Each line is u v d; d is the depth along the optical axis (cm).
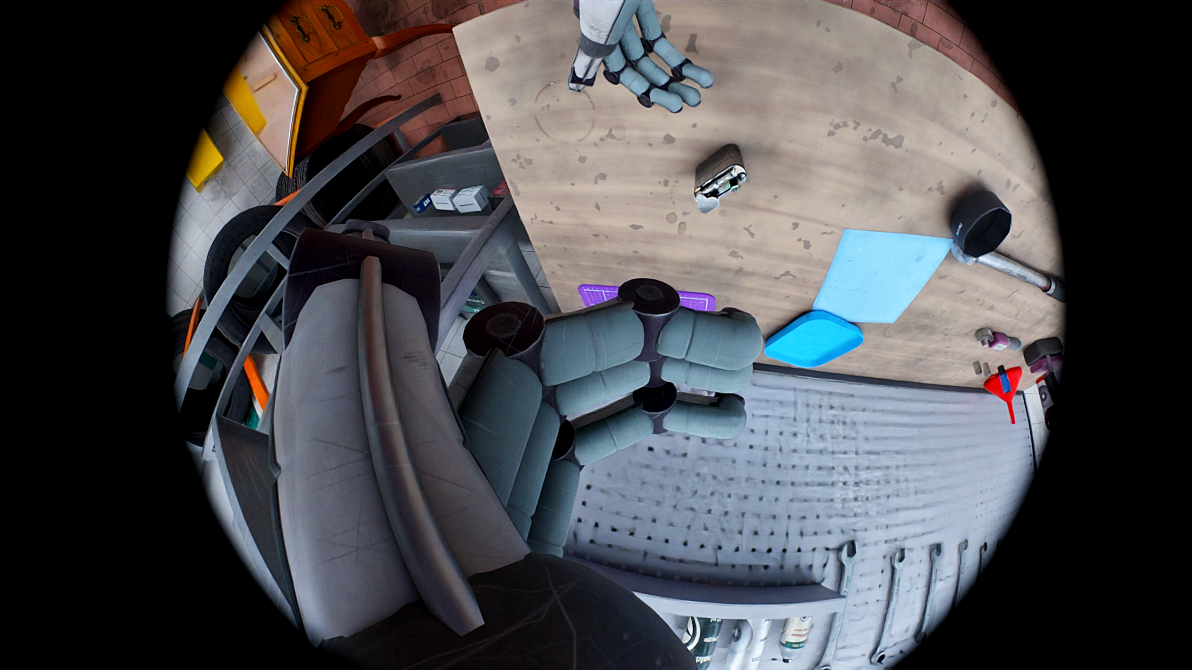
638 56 14.8
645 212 34.6
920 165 16.1
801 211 27.3
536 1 15.1
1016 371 26.6
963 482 29.7
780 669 20.1
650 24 12.7
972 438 35.0
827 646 19.9
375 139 74.4
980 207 12.3
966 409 40.4
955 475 32.1
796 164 23.0
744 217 30.9
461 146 108.5
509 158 31.5
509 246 47.6
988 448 30.5
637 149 27.3
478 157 69.8
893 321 35.9
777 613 24.4
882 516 34.8
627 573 38.1
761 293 41.4
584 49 11.0
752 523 41.9
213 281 31.7
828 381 57.1
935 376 45.0
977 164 11.5
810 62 14.5
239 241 41.2
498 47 19.2
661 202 32.6
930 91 10.3
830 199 24.5
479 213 91.1
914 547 26.9
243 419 54.5
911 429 43.9
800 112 18.6
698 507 45.7
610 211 35.9
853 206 23.9
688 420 7.2
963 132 10.6
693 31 15.7
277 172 92.2
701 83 14.8
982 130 8.8
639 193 32.3
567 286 54.2
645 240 38.9
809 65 14.7
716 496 46.5
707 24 14.9
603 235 40.1
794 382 58.0
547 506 5.4
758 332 5.3
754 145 23.1
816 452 47.7
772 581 33.7
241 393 55.6
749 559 37.6
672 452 53.1
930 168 15.7
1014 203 10.3
